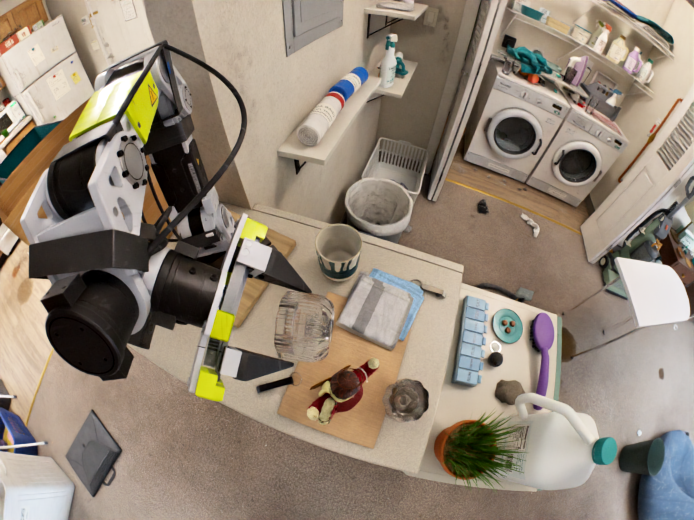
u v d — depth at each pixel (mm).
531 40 1519
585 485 932
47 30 918
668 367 1243
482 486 421
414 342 480
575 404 1199
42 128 398
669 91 851
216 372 212
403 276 545
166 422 1110
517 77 1445
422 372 453
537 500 940
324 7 514
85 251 117
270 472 1050
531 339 578
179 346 452
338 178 1293
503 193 2003
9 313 1235
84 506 737
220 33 302
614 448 231
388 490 1030
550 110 1451
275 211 614
